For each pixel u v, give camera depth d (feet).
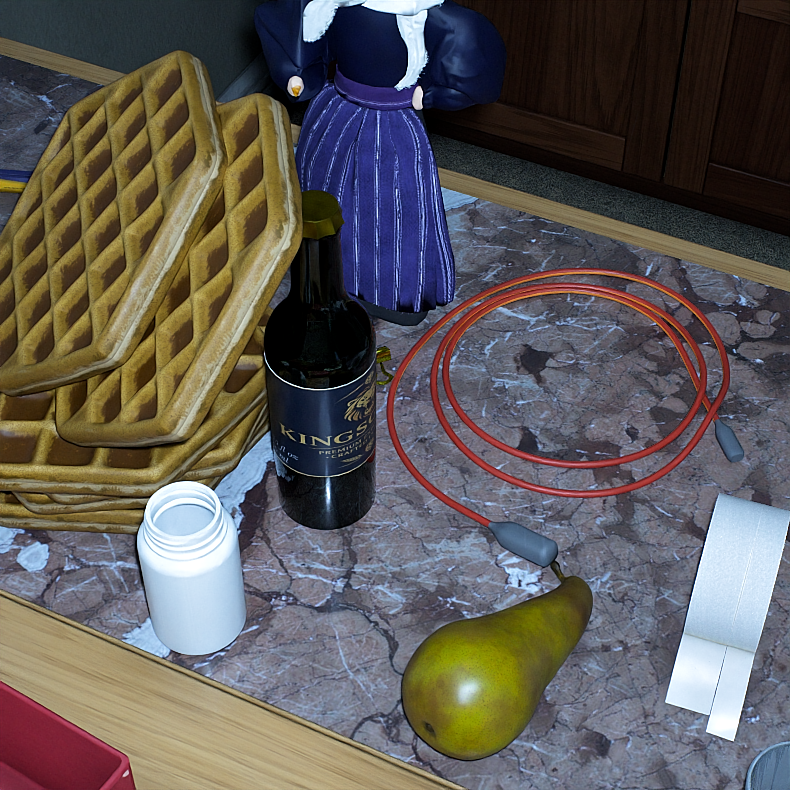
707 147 6.604
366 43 2.721
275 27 2.771
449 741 2.266
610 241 3.219
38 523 2.663
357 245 2.969
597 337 3.020
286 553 2.652
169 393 2.246
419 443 2.828
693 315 3.063
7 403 2.576
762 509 2.432
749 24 6.153
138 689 2.469
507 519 2.704
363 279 3.005
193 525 2.499
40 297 2.543
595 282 3.131
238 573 2.439
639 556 2.648
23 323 2.537
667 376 2.946
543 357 2.982
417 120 2.827
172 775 2.362
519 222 3.261
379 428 2.854
